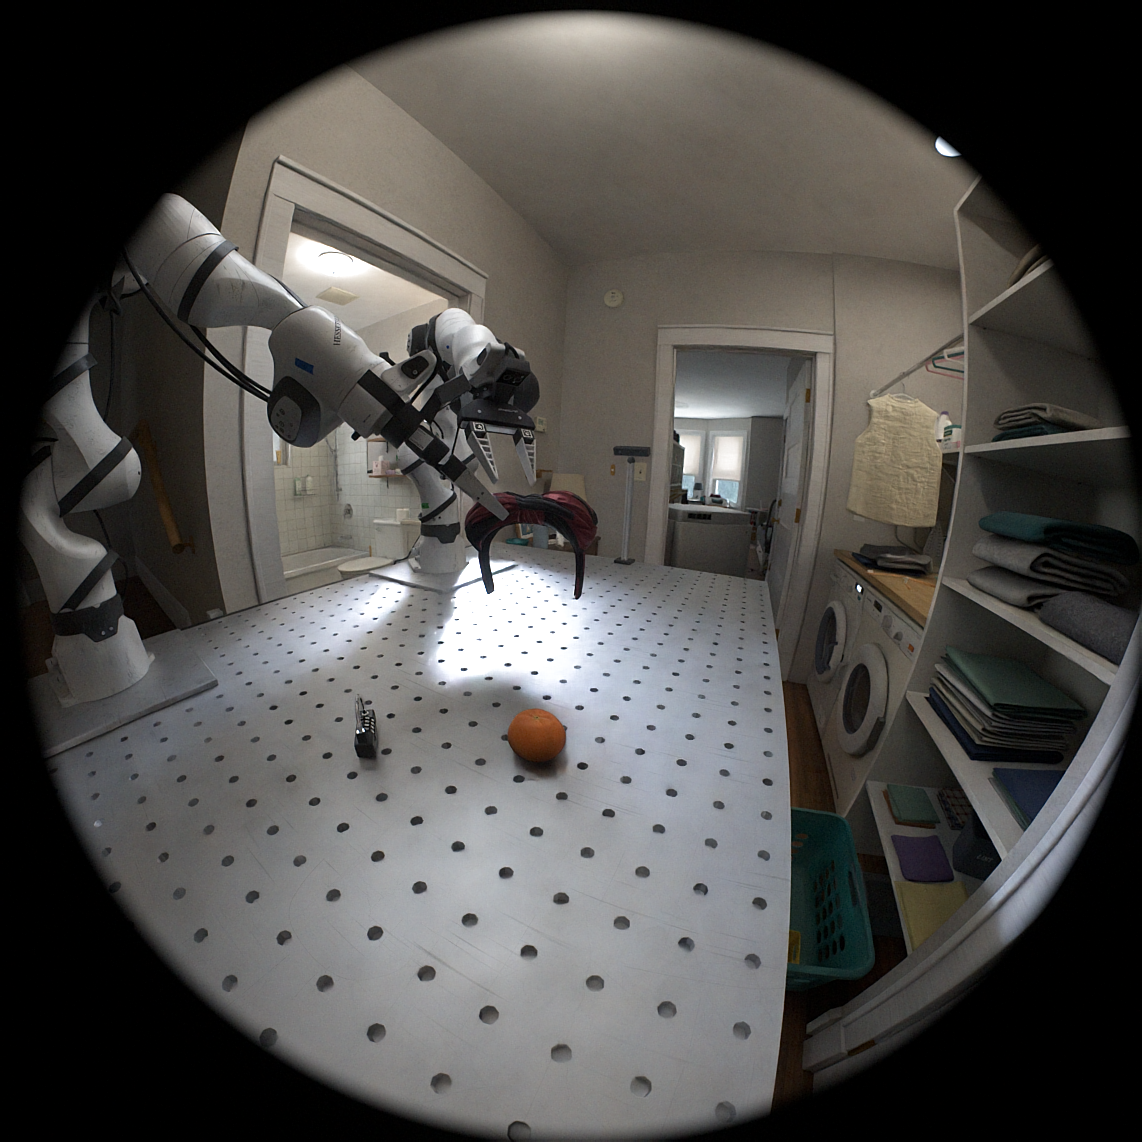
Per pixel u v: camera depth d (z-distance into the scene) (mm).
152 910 128
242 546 802
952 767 536
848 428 1738
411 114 767
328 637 633
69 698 264
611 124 890
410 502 3122
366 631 676
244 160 445
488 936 198
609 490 2418
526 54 571
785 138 809
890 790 824
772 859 260
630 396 2210
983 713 538
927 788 828
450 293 1355
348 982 144
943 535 1555
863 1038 314
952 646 721
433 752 388
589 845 287
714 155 992
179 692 371
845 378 1670
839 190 997
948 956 269
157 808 211
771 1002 144
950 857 583
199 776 267
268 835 235
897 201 923
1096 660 258
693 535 2734
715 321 1886
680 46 515
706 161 1037
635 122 870
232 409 698
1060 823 200
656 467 2248
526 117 855
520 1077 109
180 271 215
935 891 510
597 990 171
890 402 1282
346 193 721
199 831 210
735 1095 93
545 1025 141
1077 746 438
